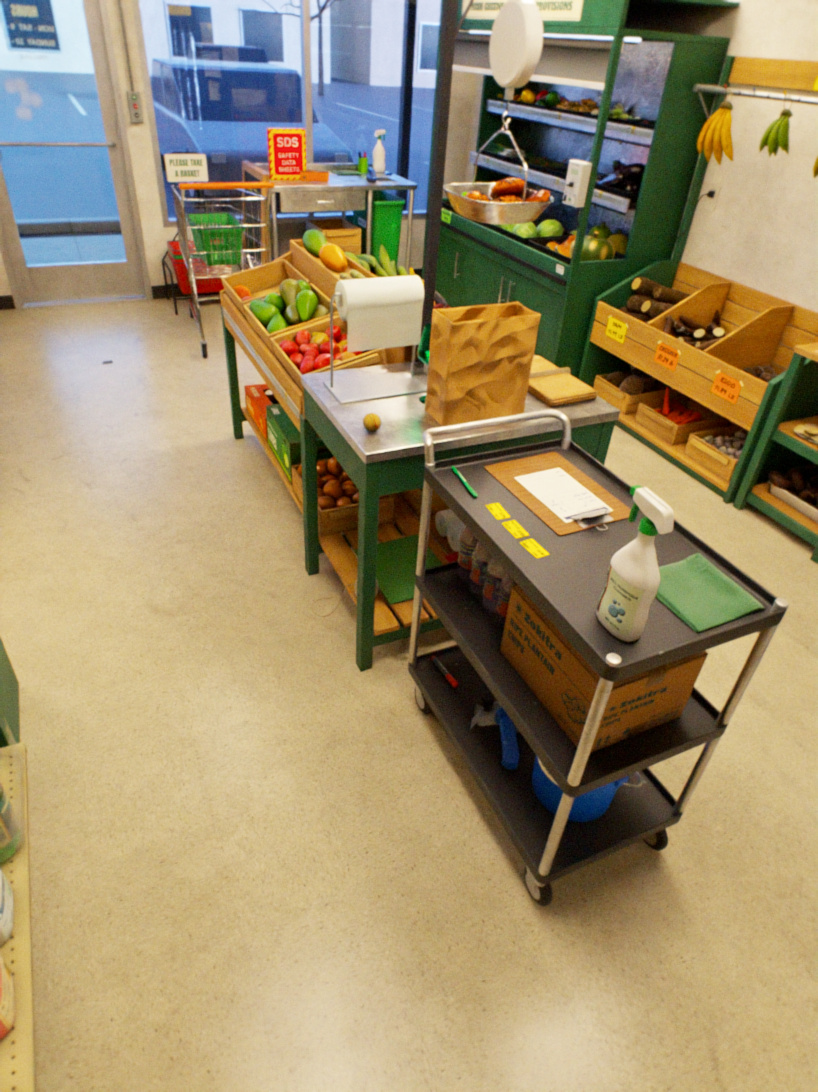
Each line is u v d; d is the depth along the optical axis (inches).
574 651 57.51
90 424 143.27
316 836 72.74
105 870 68.56
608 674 47.99
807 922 68.39
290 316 103.71
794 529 121.15
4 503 118.56
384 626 90.10
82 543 110.82
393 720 85.68
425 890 68.78
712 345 130.39
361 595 84.22
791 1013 61.74
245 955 63.02
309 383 85.80
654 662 49.15
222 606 100.70
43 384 157.40
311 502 99.78
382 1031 58.82
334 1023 59.09
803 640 101.98
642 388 152.85
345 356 92.69
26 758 73.00
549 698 62.05
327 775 78.79
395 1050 57.77
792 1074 58.01
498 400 79.89
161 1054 56.62
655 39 130.01
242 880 68.54
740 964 64.85
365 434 75.68
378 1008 60.20
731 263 144.71
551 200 85.01
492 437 78.26
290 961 62.83
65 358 170.01
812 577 114.70
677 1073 57.60
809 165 125.87
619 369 166.78
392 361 95.21
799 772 82.87
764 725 88.45
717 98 137.72
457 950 64.41
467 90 214.62
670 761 83.09
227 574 106.64
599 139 134.64
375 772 79.48
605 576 56.98
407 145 286.06
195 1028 58.22
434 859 71.44
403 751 82.04
